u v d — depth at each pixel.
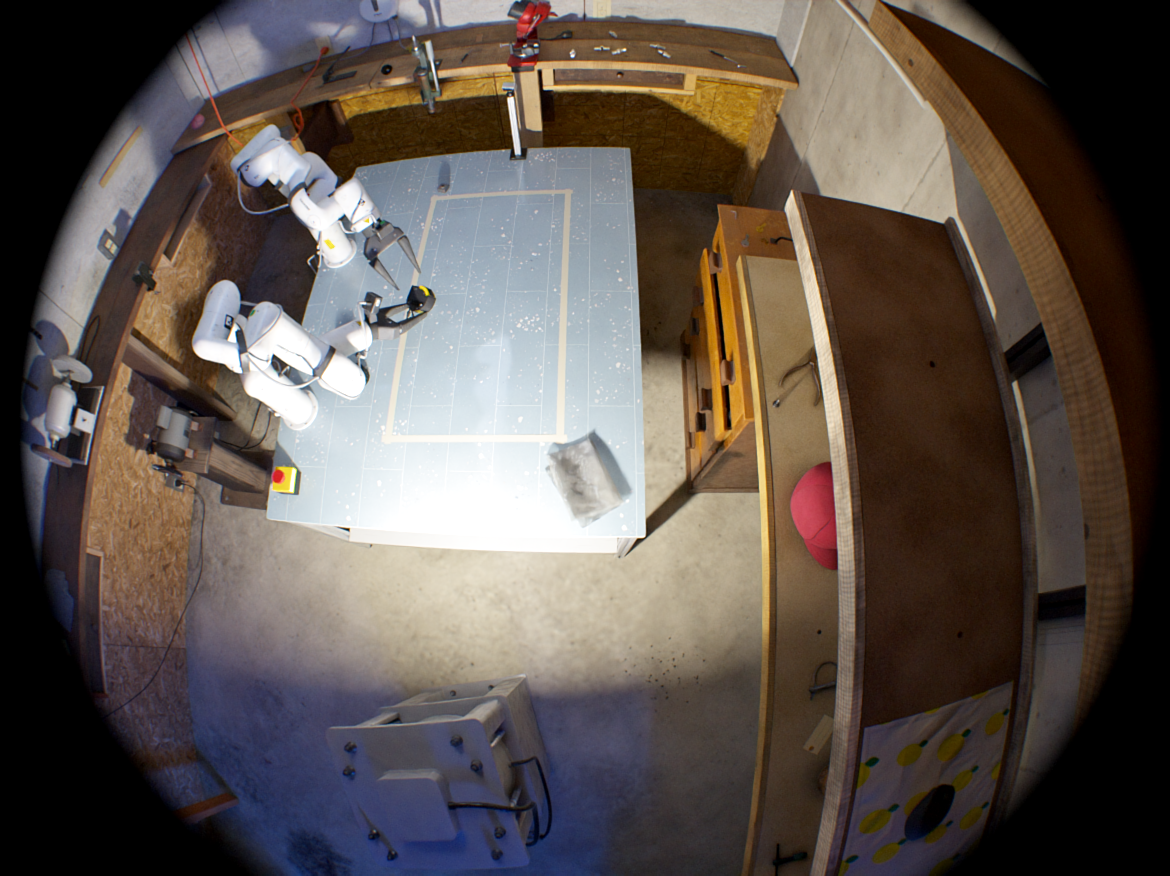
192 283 1.920
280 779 1.613
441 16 1.504
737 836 1.594
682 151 2.314
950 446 0.633
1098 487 0.206
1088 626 0.191
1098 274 0.228
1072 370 0.235
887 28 0.371
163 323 1.738
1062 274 0.233
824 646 1.031
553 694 1.824
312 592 1.926
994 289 0.714
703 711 1.798
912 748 0.495
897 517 0.602
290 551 1.979
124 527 1.476
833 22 1.087
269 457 2.087
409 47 1.501
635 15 1.548
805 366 1.247
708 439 1.605
